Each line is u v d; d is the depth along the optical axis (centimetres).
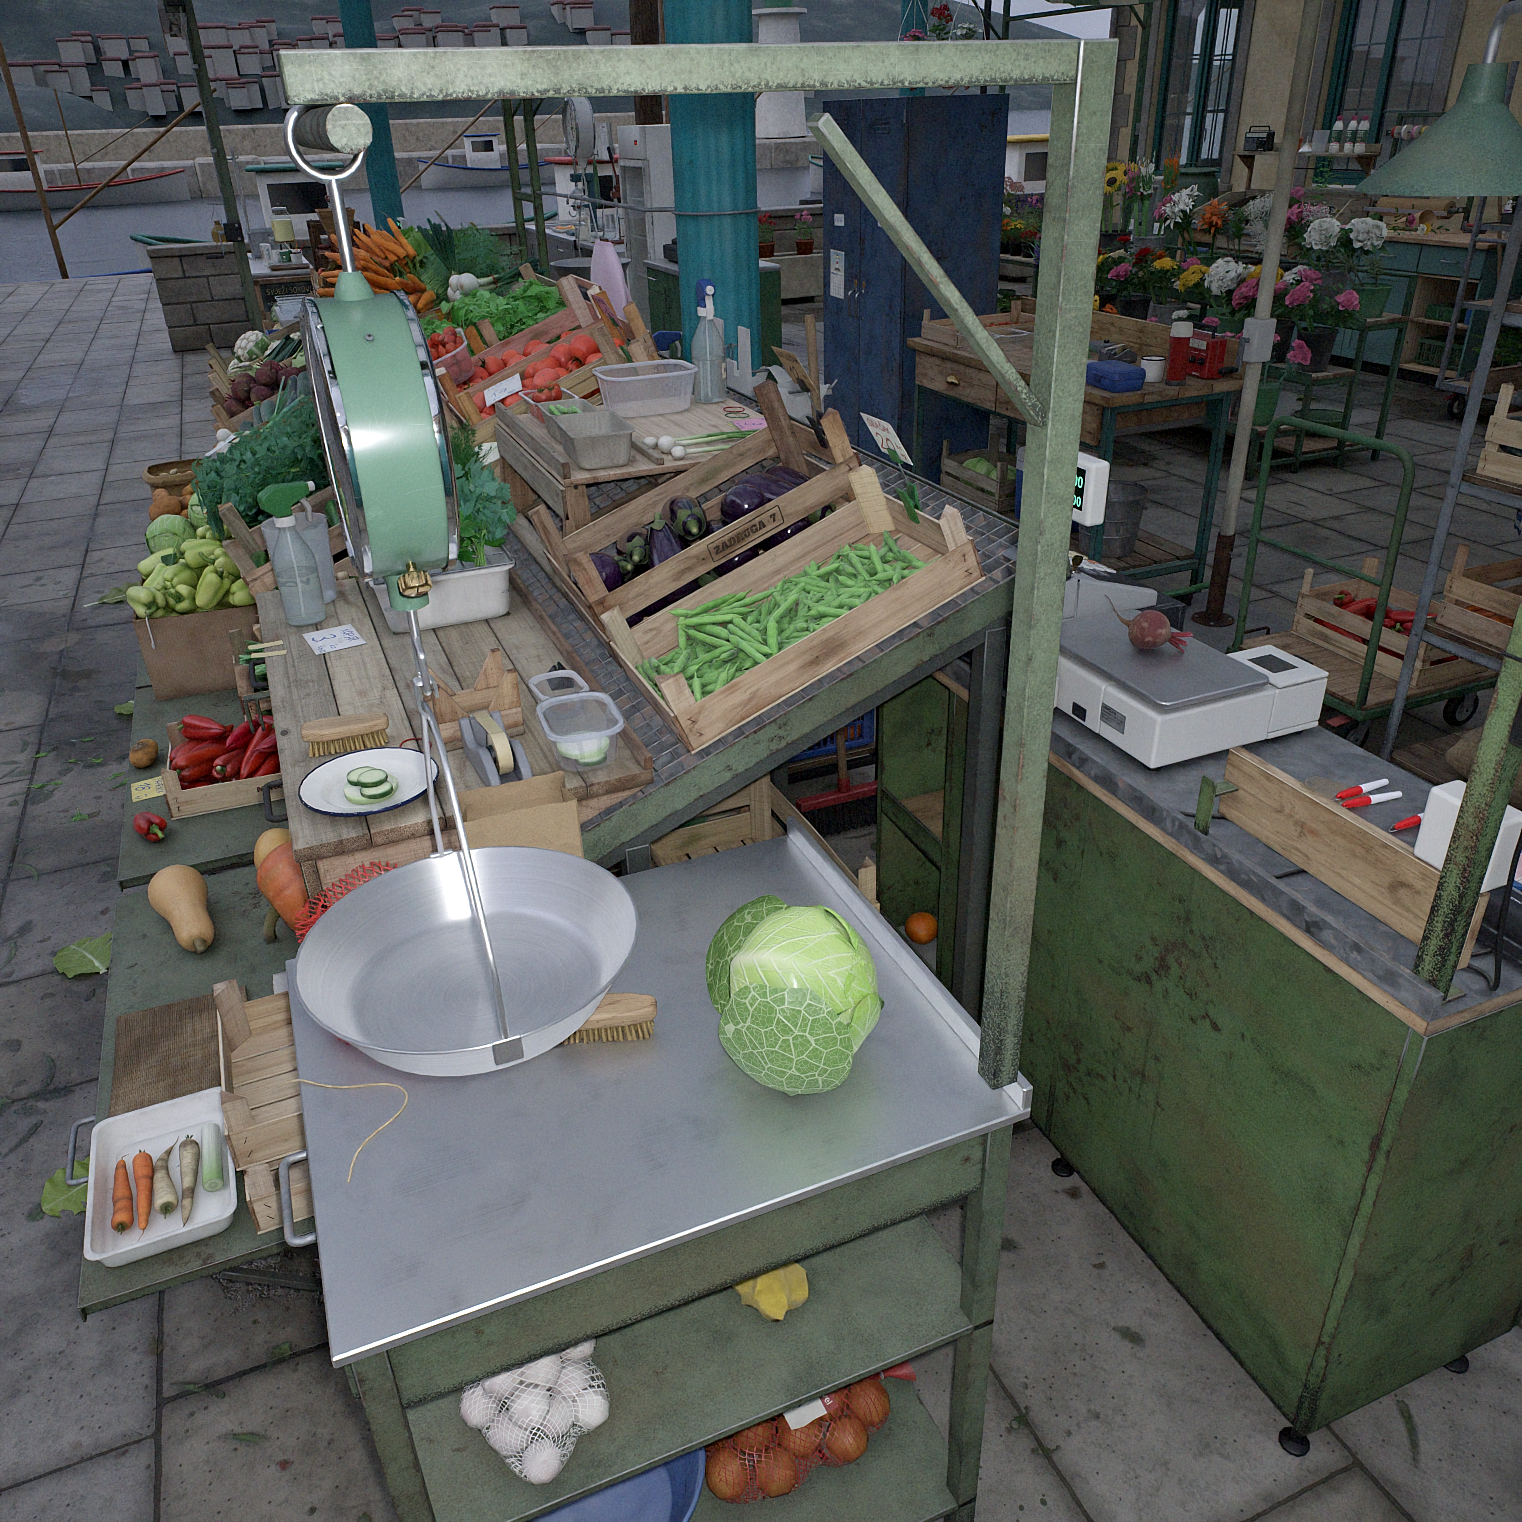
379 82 64.3
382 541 82.6
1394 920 139.4
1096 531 441.8
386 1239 112.0
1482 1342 180.0
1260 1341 173.4
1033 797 106.4
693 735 165.8
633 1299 115.6
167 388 935.1
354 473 78.5
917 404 541.0
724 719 166.7
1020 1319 198.1
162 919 242.9
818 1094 126.8
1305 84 356.5
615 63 68.3
